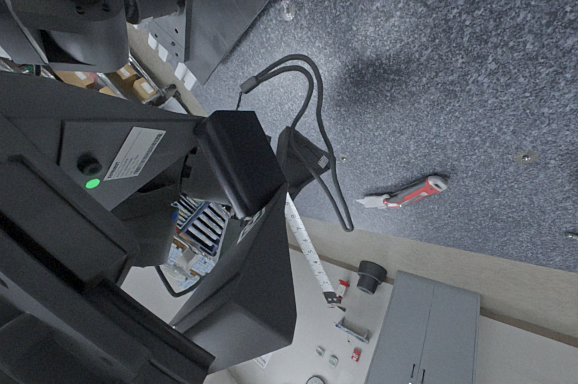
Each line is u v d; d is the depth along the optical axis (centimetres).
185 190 16.6
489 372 174.2
